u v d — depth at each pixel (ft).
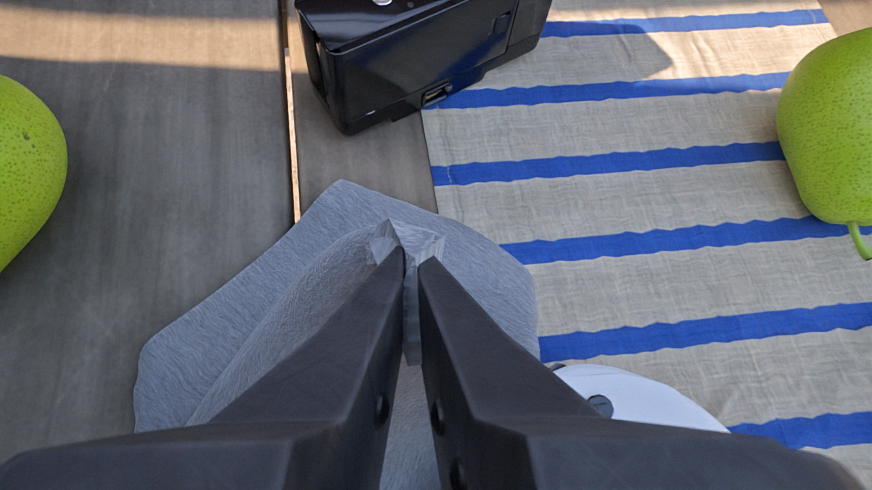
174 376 0.797
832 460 0.169
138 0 1.112
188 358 0.815
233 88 1.052
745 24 1.271
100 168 0.953
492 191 1.017
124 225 0.916
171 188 0.952
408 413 0.690
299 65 1.092
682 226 1.030
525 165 1.049
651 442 0.168
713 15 1.273
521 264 0.937
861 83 0.923
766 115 1.165
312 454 0.188
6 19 1.057
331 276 0.467
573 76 1.155
